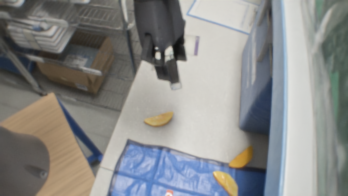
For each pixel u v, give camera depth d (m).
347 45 0.150
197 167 0.685
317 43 0.216
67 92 1.844
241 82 0.822
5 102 1.781
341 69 0.154
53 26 1.162
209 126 0.754
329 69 0.172
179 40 0.486
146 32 0.403
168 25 0.412
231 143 0.727
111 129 1.698
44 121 0.794
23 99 1.801
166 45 0.425
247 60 0.772
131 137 0.729
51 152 0.739
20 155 0.597
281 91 0.213
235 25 0.985
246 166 0.688
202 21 0.996
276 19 0.282
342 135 0.138
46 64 1.488
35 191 0.657
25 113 0.807
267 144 0.726
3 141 0.534
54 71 1.526
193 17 1.007
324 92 0.188
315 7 0.227
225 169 0.683
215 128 0.751
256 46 0.674
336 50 0.165
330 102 0.175
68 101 1.803
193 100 0.800
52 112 0.813
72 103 1.795
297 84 0.208
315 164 0.170
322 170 0.160
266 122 0.668
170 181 0.663
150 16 0.381
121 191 0.644
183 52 0.502
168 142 0.724
